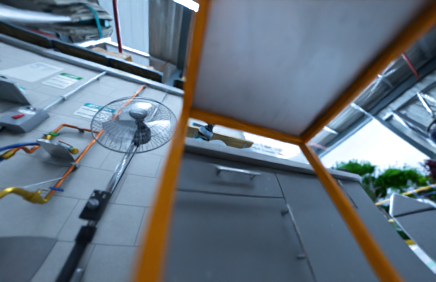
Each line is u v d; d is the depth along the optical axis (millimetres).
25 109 724
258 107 332
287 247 353
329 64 259
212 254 278
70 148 693
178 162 192
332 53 243
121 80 1495
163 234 125
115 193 717
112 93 1280
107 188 453
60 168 668
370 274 379
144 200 759
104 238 565
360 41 226
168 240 266
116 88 1359
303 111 350
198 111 311
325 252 383
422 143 2670
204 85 280
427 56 2833
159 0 2040
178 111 1518
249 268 284
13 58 1034
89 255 501
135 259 563
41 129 752
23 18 270
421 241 1073
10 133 655
